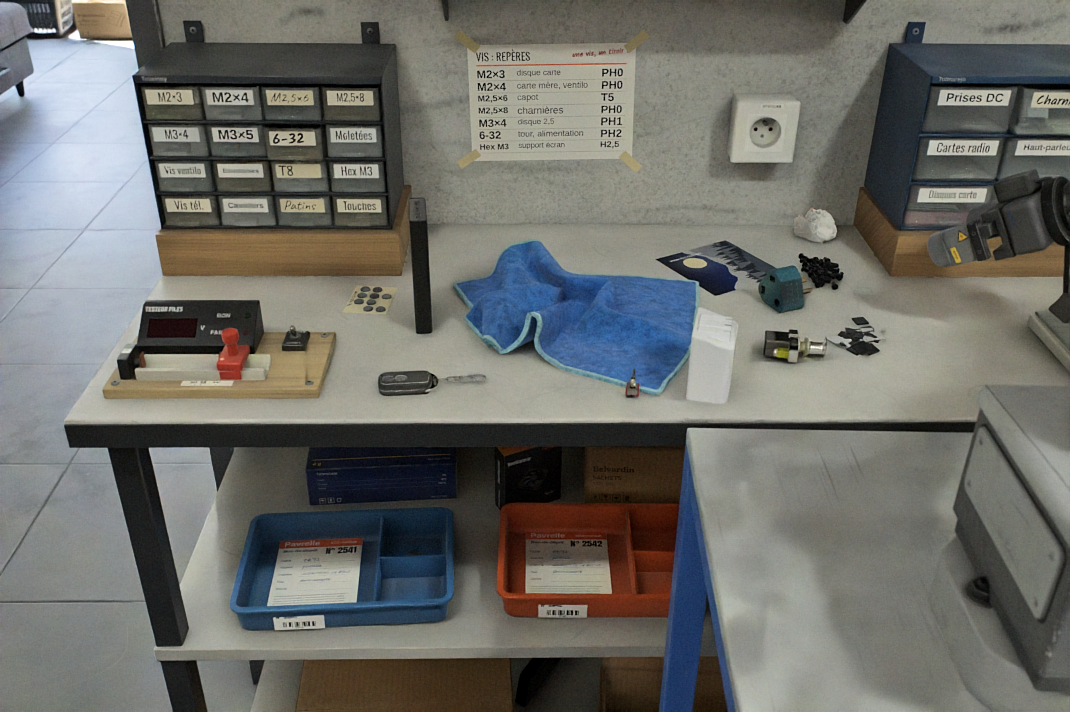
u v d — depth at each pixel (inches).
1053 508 23.88
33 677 72.34
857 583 31.23
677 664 42.87
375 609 46.68
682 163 53.78
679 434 39.41
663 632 47.32
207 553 51.57
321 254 48.74
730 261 51.28
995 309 47.23
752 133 52.03
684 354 42.93
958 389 41.22
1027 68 46.86
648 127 52.76
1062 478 24.42
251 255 48.69
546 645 46.54
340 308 46.53
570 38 50.40
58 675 72.53
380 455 54.90
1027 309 47.27
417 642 46.60
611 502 55.06
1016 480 25.91
